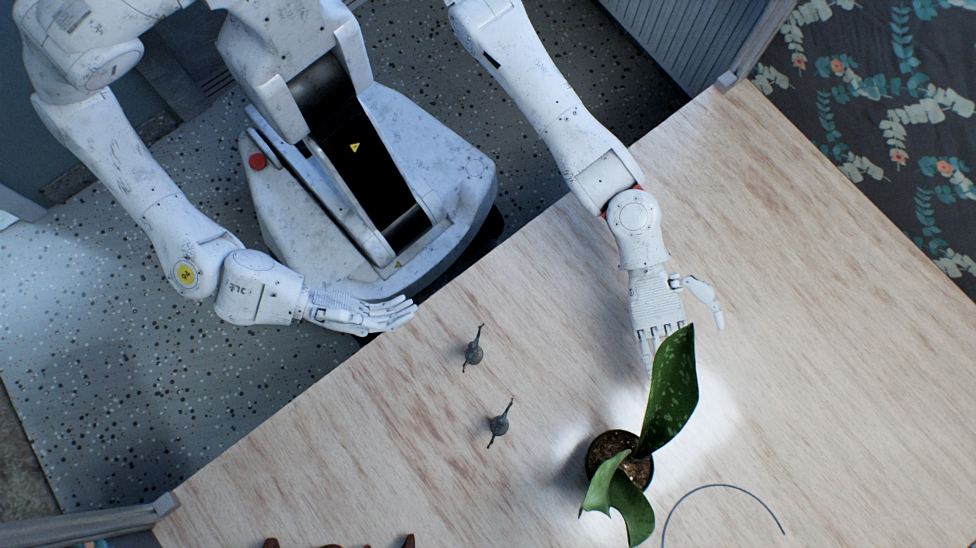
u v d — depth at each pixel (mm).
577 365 1192
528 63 1013
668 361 907
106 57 791
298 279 1036
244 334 1933
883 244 1235
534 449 1157
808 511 1124
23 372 1920
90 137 1004
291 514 1140
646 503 904
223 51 1075
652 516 885
